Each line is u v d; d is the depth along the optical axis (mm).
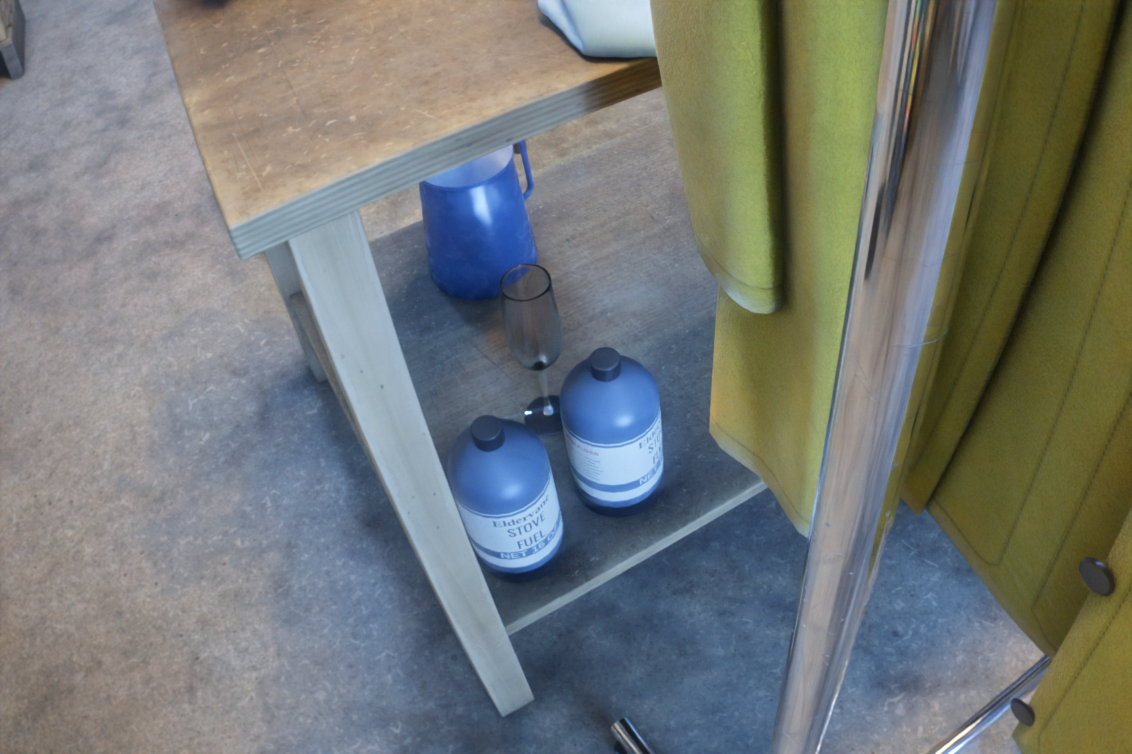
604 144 1472
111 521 1149
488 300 1236
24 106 1880
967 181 187
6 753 875
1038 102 334
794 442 480
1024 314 397
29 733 904
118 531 1139
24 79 1968
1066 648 382
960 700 1056
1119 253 308
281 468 1242
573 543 994
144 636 1035
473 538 915
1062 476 388
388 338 592
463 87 524
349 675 1039
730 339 508
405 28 571
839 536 280
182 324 1418
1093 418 352
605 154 1454
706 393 1144
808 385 441
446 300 1233
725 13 358
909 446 253
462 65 540
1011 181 367
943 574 1178
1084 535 387
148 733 942
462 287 1222
